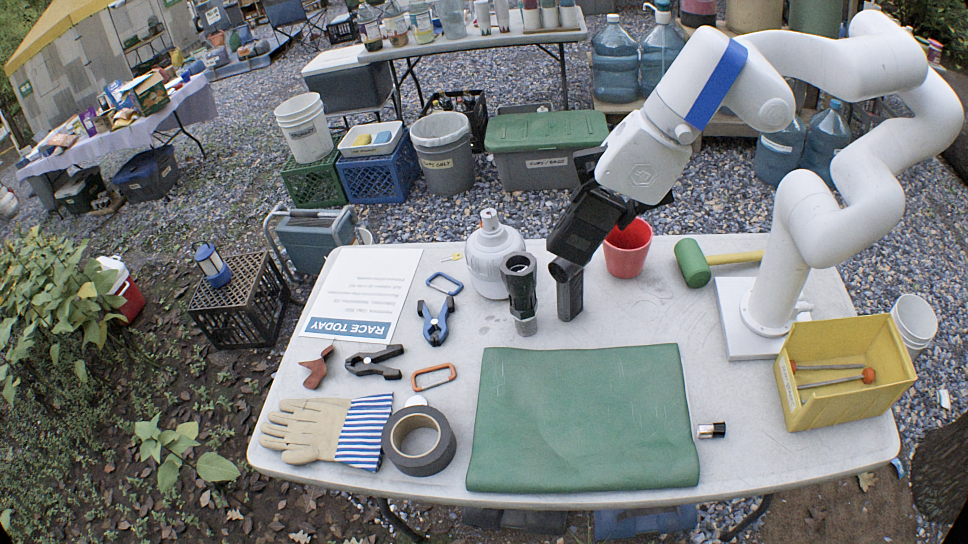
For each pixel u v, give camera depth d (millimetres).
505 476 674
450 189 2540
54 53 5198
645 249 903
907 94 468
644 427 718
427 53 2355
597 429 733
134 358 1944
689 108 483
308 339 977
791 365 702
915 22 3873
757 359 764
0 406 1762
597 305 932
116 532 1266
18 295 1287
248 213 2821
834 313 793
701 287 917
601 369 816
